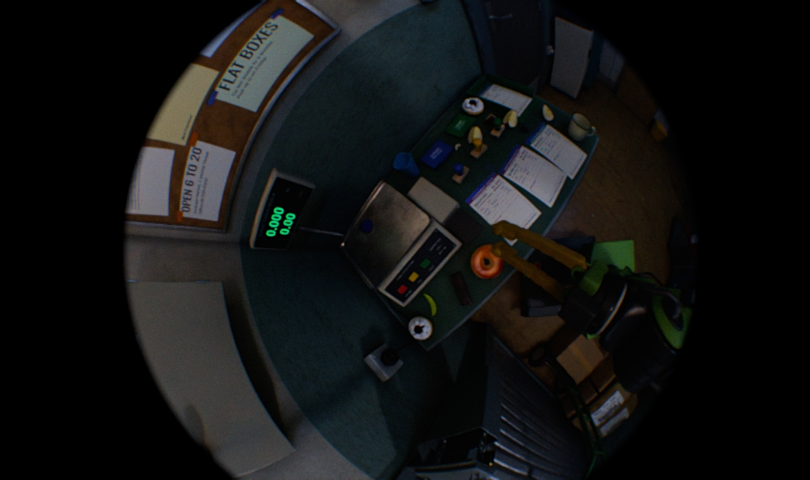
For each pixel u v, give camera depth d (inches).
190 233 7.50
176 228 5.32
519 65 20.03
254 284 12.73
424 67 13.99
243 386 4.44
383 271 21.15
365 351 16.88
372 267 21.93
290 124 10.89
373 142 19.74
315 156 15.64
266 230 13.28
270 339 10.30
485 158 19.60
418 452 8.39
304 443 5.03
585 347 23.69
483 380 13.94
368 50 9.00
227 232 12.05
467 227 19.15
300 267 19.96
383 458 6.87
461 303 19.85
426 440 9.56
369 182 24.80
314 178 17.60
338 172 19.57
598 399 12.86
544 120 15.28
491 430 7.60
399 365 16.61
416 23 7.51
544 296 30.59
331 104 12.20
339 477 3.66
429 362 21.64
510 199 18.20
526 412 18.59
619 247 12.43
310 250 24.19
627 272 9.37
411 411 12.99
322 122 13.17
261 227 12.62
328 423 7.73
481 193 19.81
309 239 23.69
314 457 4.38
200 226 8.30
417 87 16.36
